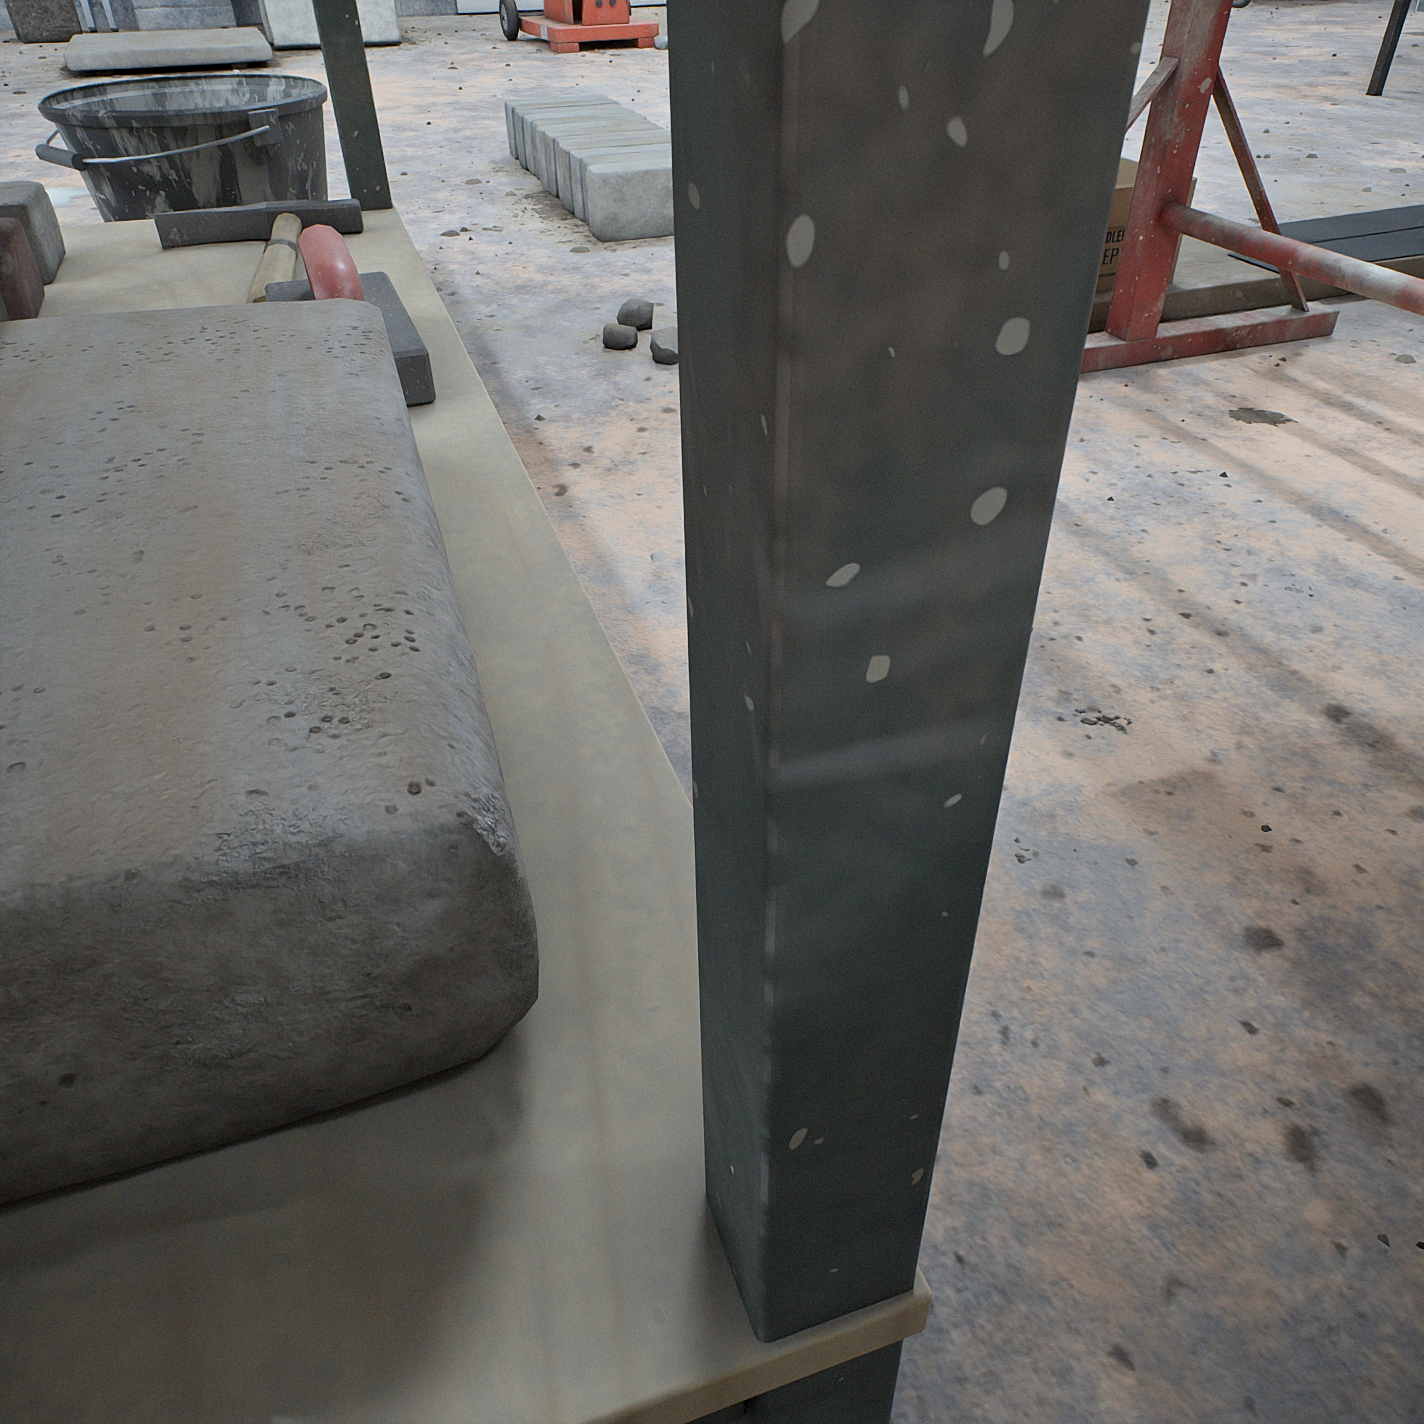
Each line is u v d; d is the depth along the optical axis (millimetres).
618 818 394
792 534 131
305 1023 273
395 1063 292
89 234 1105
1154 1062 516
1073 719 730
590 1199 279
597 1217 275
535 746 428
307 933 257
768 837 161
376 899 258
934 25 104
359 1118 299
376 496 382
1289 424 1119
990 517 139
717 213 127
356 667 297
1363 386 1198
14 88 3277
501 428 688
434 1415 240
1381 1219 455
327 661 299
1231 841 634
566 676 467
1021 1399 403
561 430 1144
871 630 143
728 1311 256
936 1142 225
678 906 359
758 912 173
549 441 1122
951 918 184
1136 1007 541
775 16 102
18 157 2404
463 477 630
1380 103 2648
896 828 167
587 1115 298
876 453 128
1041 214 119
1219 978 555
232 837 245
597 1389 244
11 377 482
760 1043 190
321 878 250
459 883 263
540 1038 318
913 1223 241
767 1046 189
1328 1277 437
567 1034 319
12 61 3818
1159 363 1270
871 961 183
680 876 370
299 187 1319
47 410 451
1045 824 648
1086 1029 531
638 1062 311
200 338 523
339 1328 255
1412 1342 418
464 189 2101
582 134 1976
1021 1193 466
